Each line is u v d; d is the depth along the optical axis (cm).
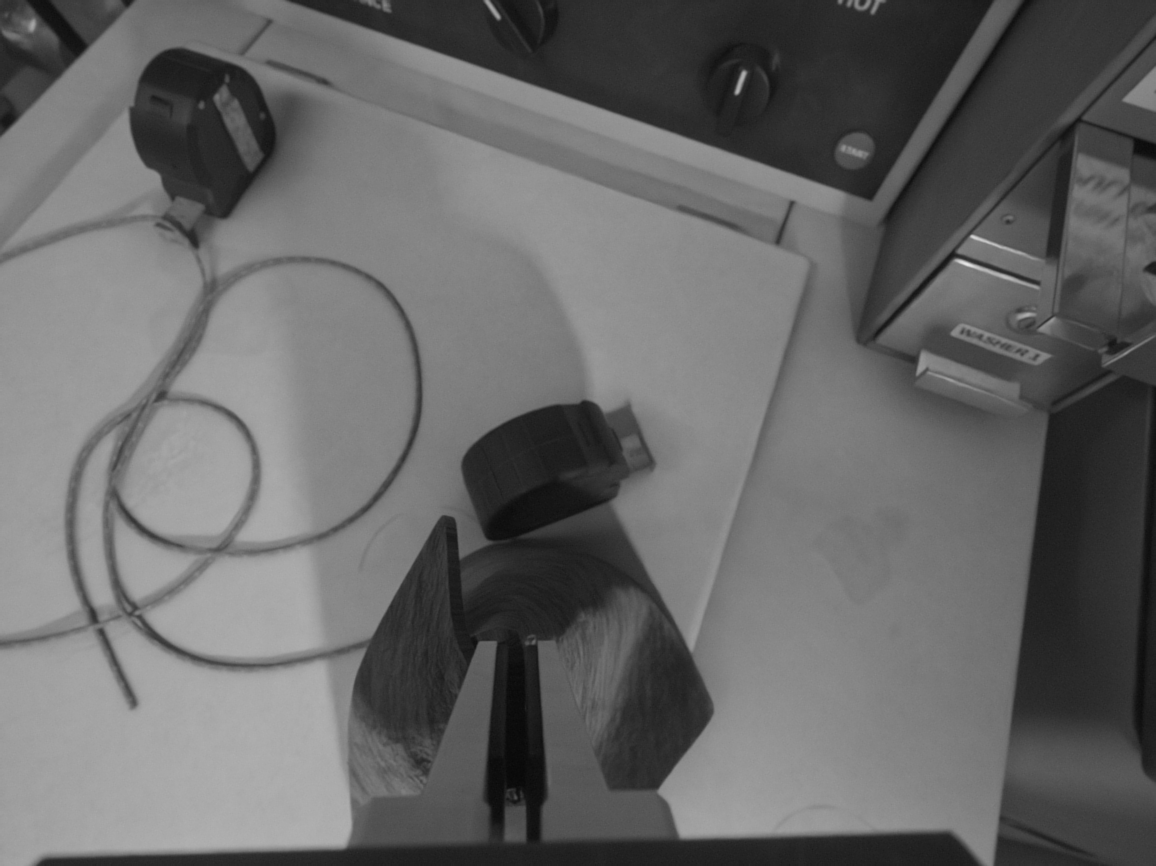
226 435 34.7
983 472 38.7
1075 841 60.0
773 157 43.7
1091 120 25.4
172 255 38.6
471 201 41.4
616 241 40.9
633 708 30.0
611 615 23.5
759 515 36.9
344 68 47.4
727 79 39.3
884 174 42.1
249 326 37.2
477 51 45.2
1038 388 38.7
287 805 28.7
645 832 6.2
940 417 39.9
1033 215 29.6
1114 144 25.2
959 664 34.6
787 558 36.1
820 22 37.3
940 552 36.8
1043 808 50.3
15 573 31.6
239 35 48.0
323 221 40.1
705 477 35.5
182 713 29.8
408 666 15.2
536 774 8.6
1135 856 53.8
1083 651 37.1
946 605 35.7
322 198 40.7
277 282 38.3
